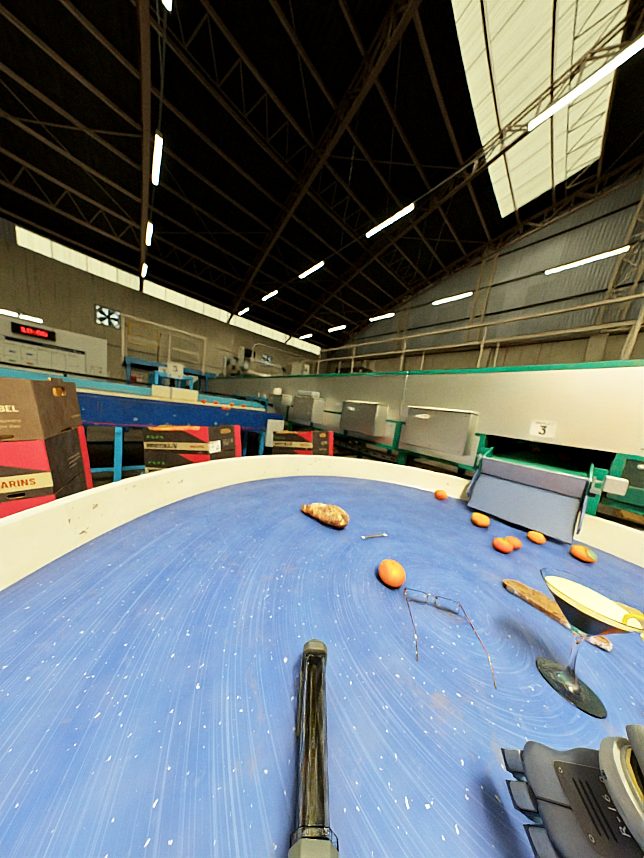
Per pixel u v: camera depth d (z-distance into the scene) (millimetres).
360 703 356
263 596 514
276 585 549
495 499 1170
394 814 274
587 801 209
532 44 7076
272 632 439
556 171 9855
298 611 489
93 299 11900
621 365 1098
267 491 1102
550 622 569
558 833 217
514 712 381
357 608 518
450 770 311
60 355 5526
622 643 552
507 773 320
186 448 1309
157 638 406
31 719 312
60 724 308
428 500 1293
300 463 1434
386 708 355
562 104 3901
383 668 407
